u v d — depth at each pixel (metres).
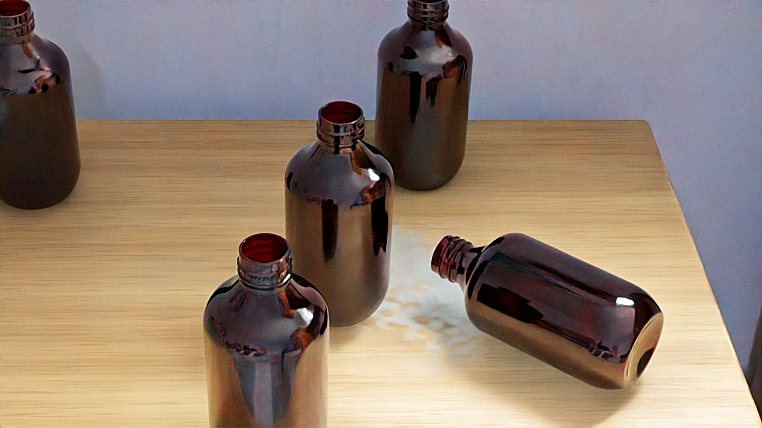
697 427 0.769
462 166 0.967
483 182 0.952
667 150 1.085
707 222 1.130
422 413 0.770
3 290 0.843
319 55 1.017
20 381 0.780
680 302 0.856
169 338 0.813
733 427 0.770
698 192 1.111
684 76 1.044
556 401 0.782
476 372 0.799
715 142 1.082
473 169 0.964
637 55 1.031
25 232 0.890
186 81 1.024
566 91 1.047
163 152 0.968
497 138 0.997
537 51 1.024
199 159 0.963
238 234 0.896
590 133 1.006
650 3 1.005
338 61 1.021
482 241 0.898
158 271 0.863
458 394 0.784
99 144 0.973
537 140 0.996
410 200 0.932
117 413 0.762
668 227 0.917
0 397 0.769
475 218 0.918
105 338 0.811
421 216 0.918
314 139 0.988
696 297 0.860
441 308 0.842
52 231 0.891
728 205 1.121
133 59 1.011
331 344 0.814
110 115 1.039
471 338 0.822
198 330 0.820
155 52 1.008
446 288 0.858
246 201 0.925
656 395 0.788
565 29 1.014
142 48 1.006
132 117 1.041
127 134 0.985
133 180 0.940
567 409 0.777
